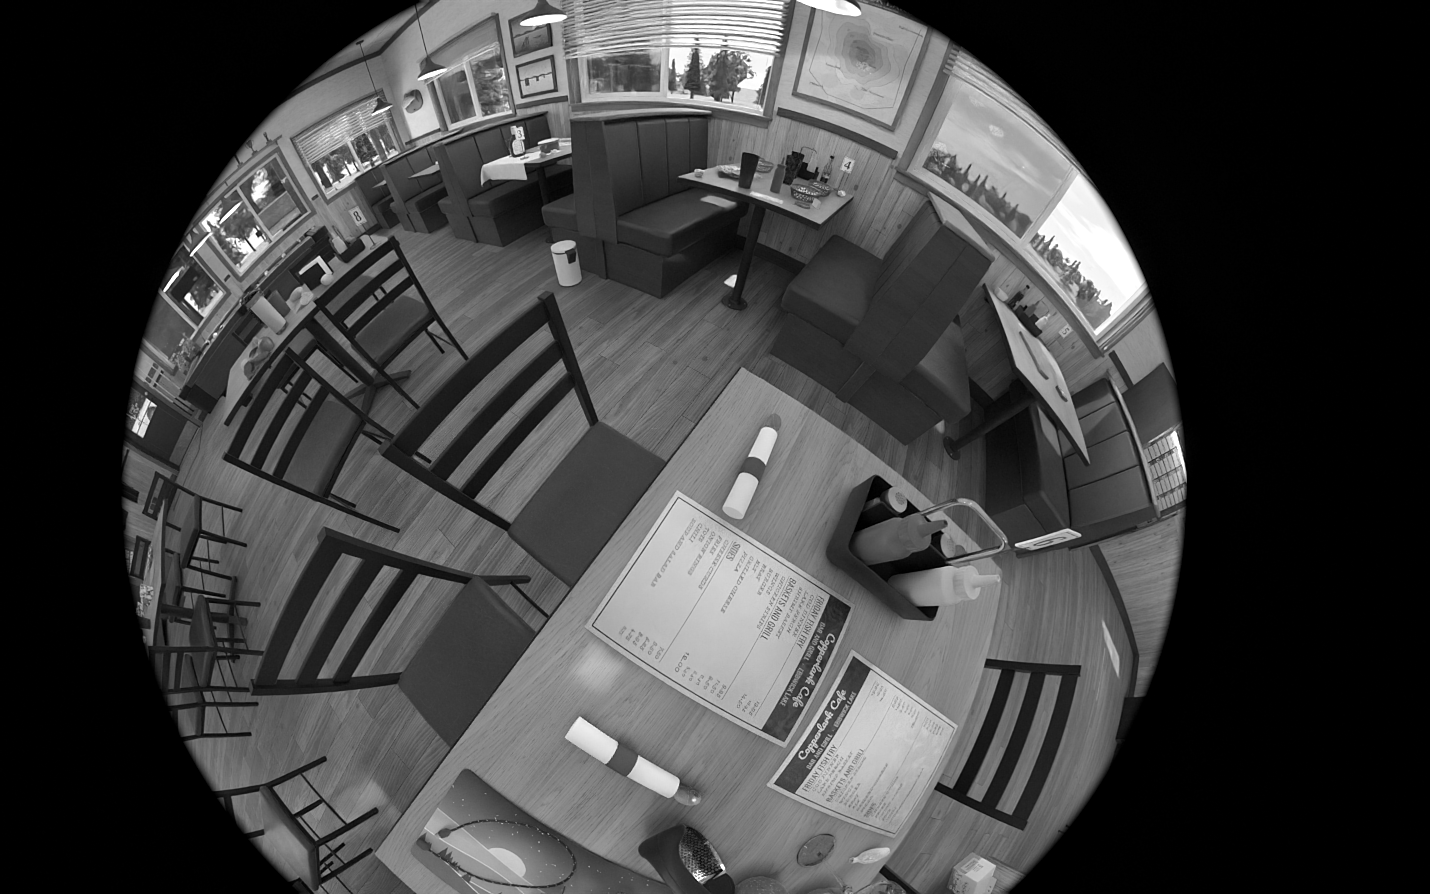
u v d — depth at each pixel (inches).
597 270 68.34
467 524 44.91
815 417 18.67
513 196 65.69
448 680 21.03
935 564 12.02
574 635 13.62
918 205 37.28
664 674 12.97
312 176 48.72
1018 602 39.78
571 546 26.09
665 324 62.33
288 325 25.87
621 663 13.22
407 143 79.52
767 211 63.26
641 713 12.34
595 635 13.66
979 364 53.70
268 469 47.21
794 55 22.11
